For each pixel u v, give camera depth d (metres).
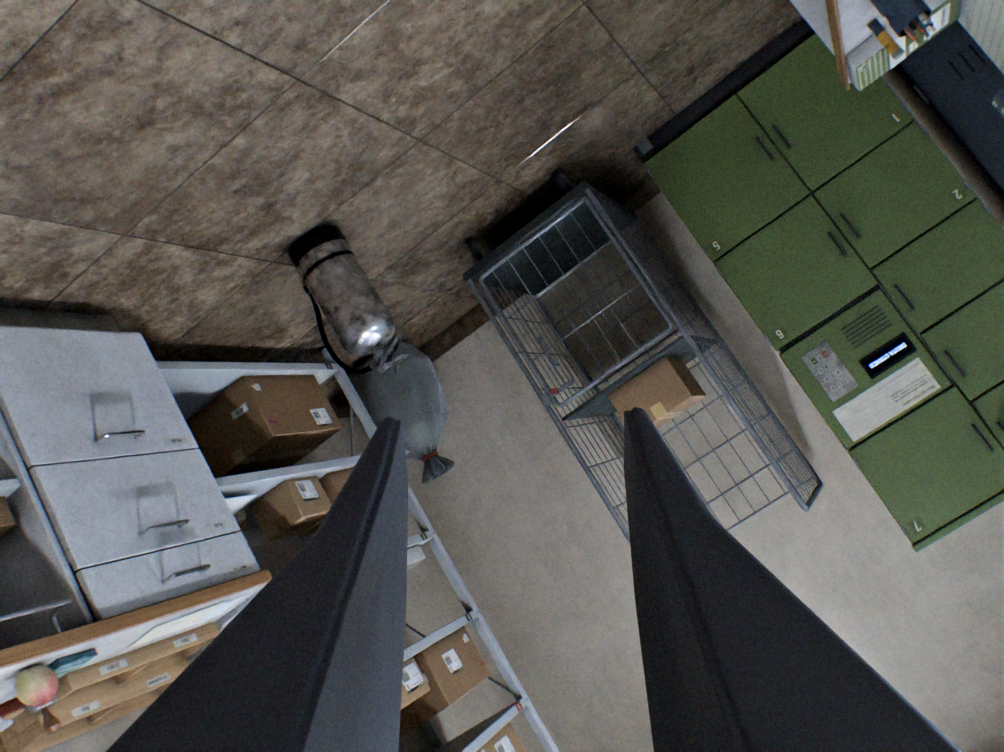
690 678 0.101
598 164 3.864
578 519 4.364
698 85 3.721
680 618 0.105
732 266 3.709
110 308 2.713
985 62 3.776
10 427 2.113
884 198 3.526
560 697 4.341
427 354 4.686
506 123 3.079
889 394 3.477
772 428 3.767
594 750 4.269
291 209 2.793
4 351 2.215
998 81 3.755
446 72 2.609
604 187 4.147
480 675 3.468
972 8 2.264
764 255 3.668
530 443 4.471
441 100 2.724
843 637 3.926
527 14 2.582
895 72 3.996
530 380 3.577
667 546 0.110
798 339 3.625
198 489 2.487
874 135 3.553
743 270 3.693
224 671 0.094
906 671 3.831
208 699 0.091
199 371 3.130
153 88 2.018
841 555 3.950
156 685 2.432
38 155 1.996
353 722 0.105
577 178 3.869
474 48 2.582
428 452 4.318
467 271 3.699
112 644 2.077
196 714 0.089
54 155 2.025
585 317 4.317
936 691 3.784
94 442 2.281
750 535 4.086
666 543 0.111
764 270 3.665
